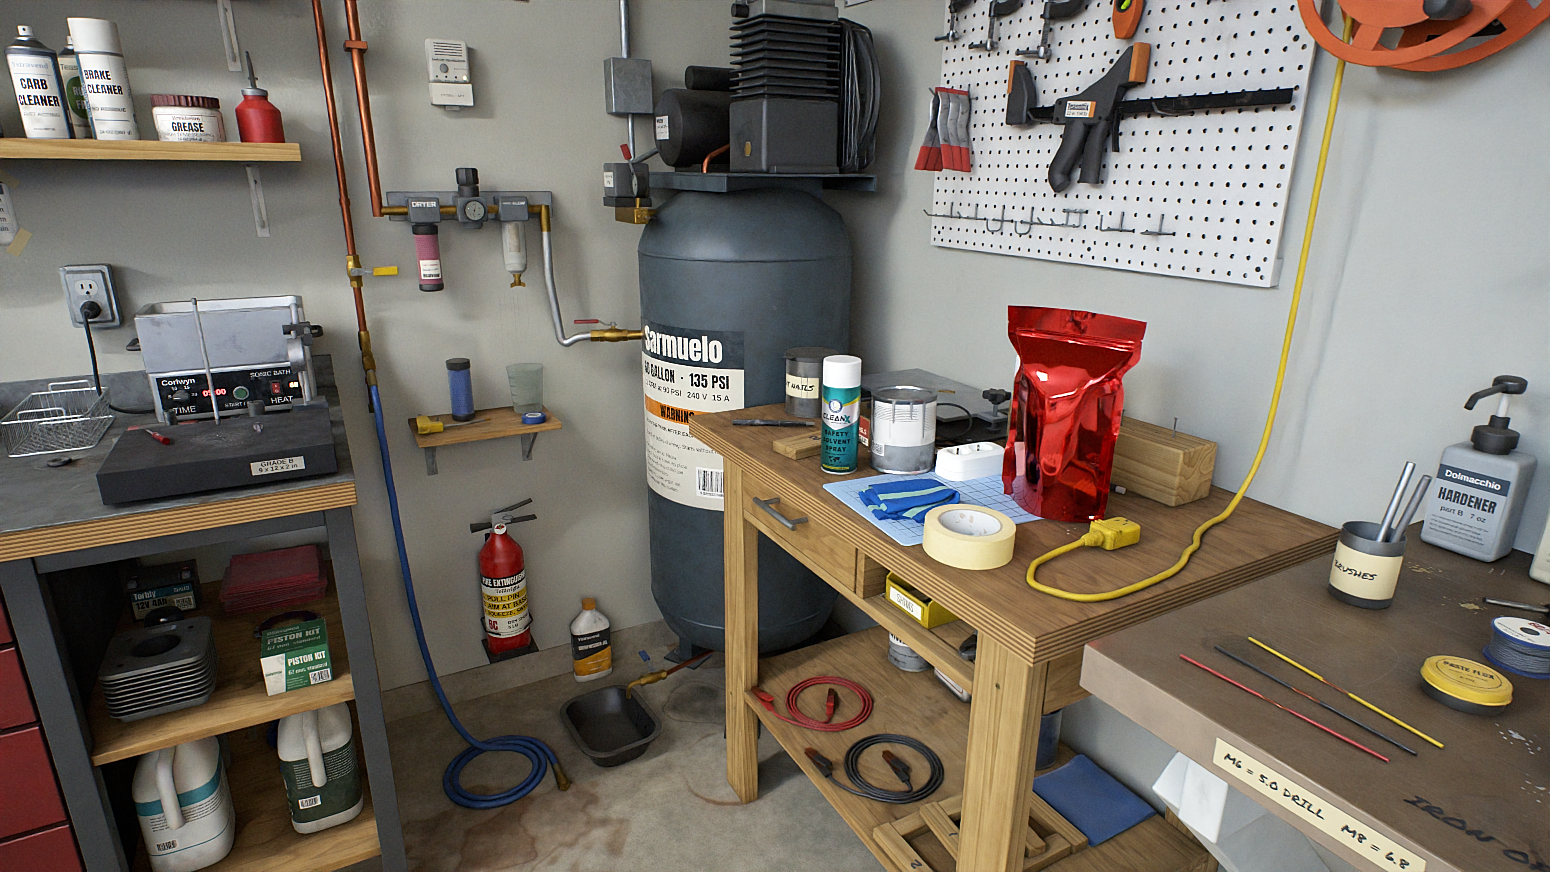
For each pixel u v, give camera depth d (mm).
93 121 1433
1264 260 1199
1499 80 956
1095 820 1439
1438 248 1030
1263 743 655
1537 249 948
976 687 1095
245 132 1579
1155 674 744
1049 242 1536
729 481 1702
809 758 1591
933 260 1865
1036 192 1547
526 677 2315
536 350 2090
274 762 1773
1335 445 1169
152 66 1588
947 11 1684
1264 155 1175
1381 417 1113
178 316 1519
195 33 1606
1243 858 860
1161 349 1390
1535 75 928
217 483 1251
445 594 2144
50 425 1568
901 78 1874
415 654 2148
